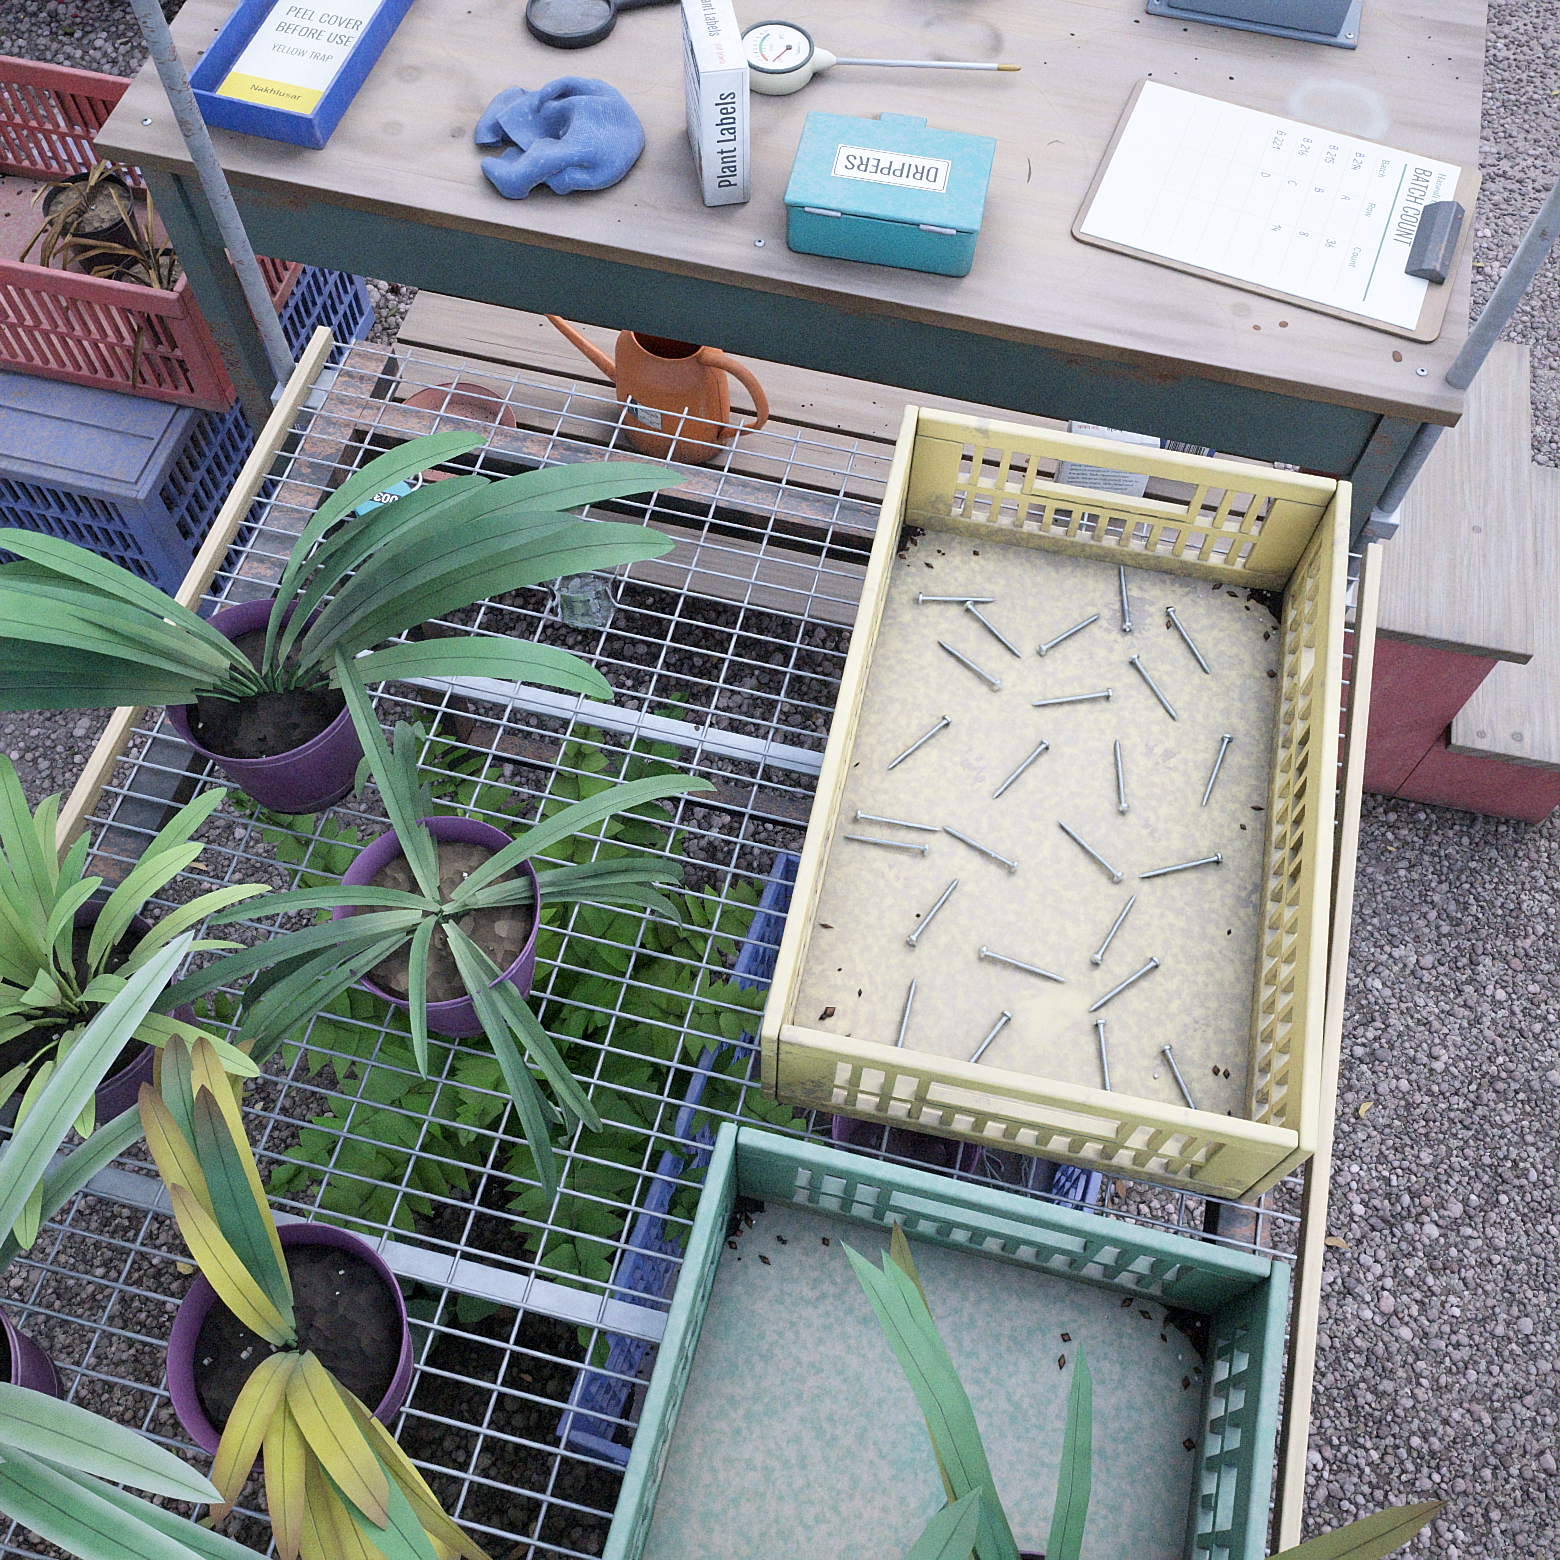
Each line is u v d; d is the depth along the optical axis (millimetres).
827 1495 927
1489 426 1844
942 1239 978
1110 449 1137
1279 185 1376
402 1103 1460
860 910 1104
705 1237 867
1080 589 1238
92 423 1927
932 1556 707
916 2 1489
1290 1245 1791
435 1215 1777
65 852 1127
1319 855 986
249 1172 847
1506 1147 1850
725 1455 936
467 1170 1810
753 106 1416
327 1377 798
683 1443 939
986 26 1475
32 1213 855
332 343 1353
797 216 1295
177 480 1959
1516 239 2559
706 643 2157
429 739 1172
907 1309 762
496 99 1387
